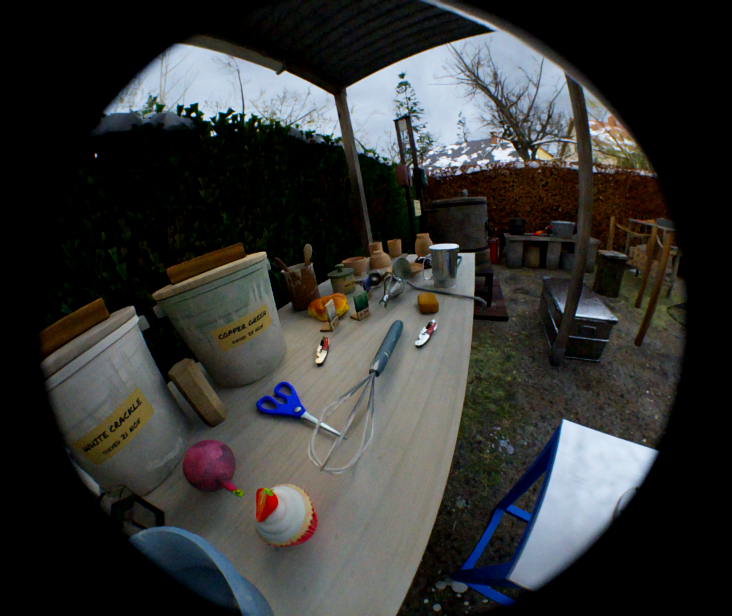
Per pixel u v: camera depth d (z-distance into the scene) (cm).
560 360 107.0
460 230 175.8
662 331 88.7
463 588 34.3
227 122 62.4
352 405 32.9
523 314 173.6
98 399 14.1
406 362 40.1
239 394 38.9
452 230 179.9
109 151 31.7
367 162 168.5
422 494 18.6
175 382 26.5
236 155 71.1
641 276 177.5
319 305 64.5
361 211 131.0
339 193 139.2
